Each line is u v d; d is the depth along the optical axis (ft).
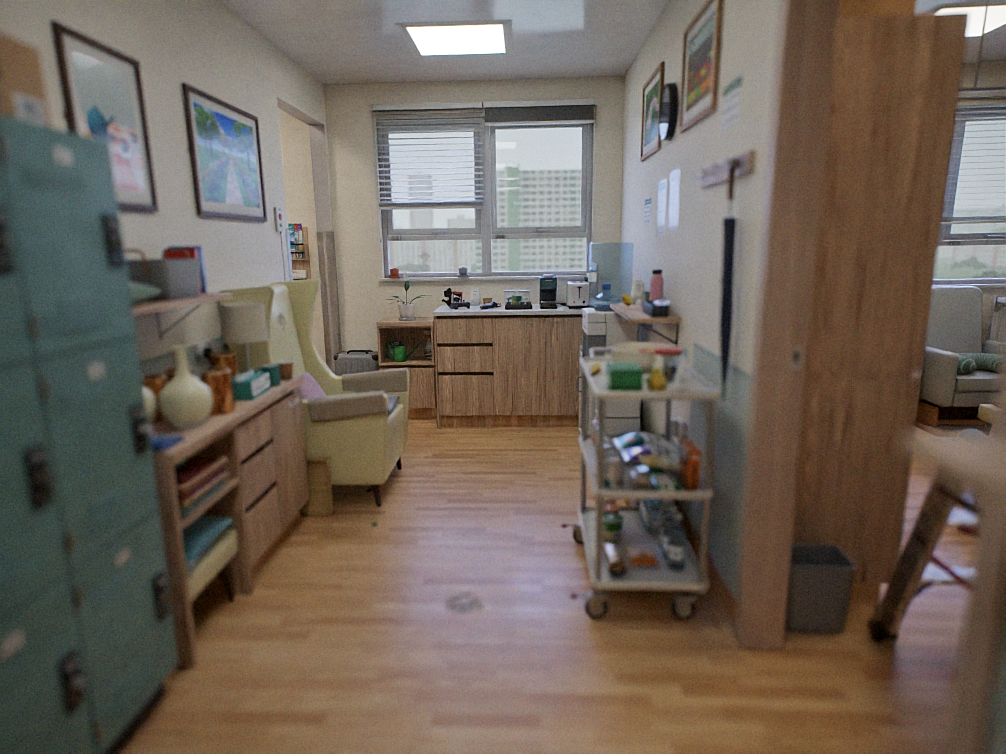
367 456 11.098
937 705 6.447
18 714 4.647
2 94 4.848
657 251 12.037
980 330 16.174
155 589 6.269
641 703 6.489
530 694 6.636
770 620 7.265
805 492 7.857
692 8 9.518
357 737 6.105
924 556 6.723
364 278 17.332
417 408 17.080
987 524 3.428
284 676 6.984
